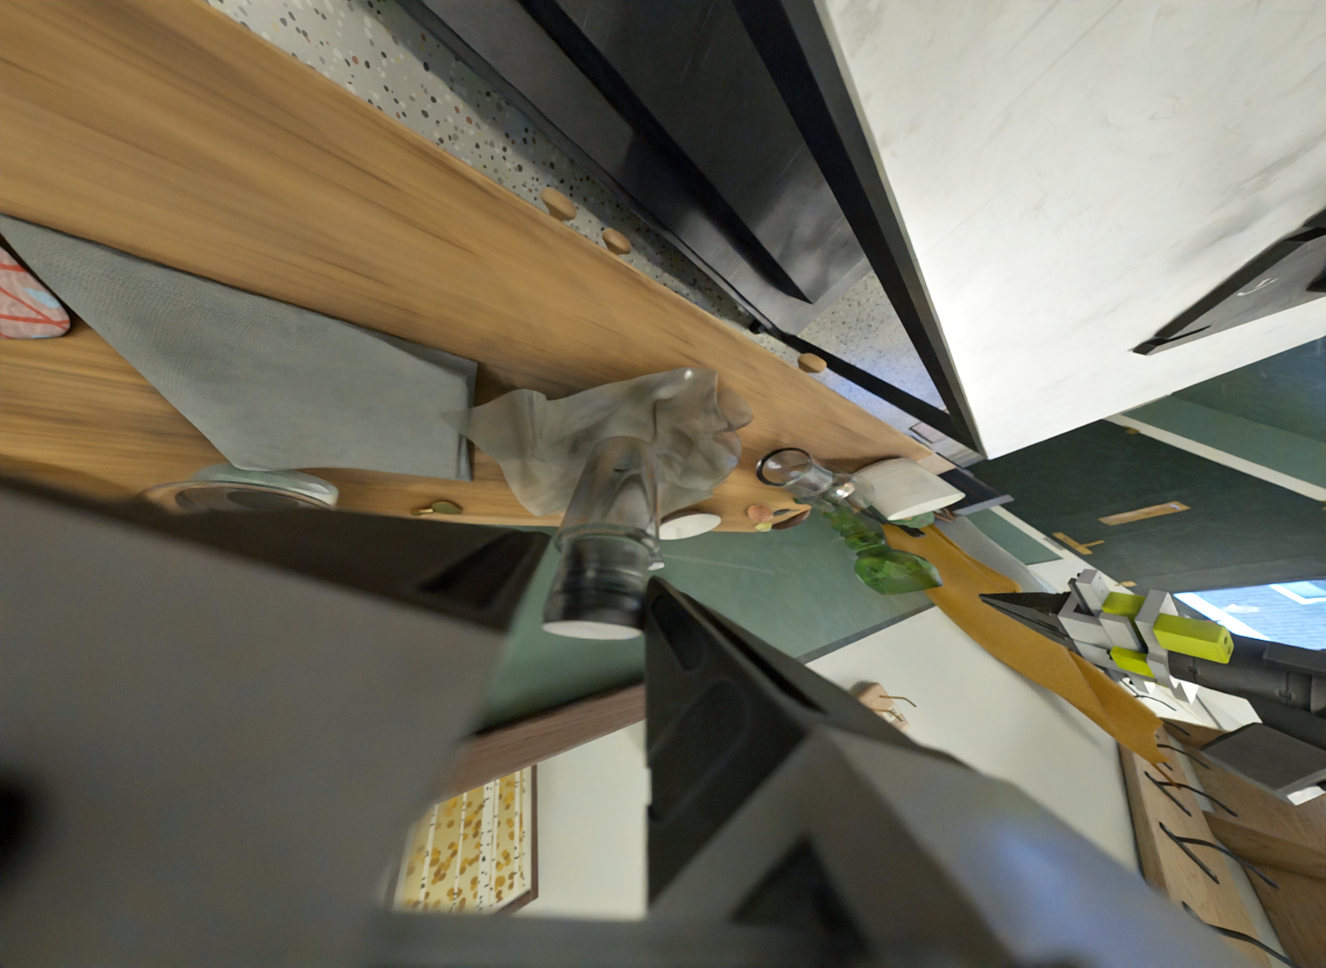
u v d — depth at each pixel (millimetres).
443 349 138
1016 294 168
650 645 66
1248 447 1588
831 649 462
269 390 136
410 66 409
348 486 219
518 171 517
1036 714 609
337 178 86
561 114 368
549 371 159
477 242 105
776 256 493
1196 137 114
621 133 391
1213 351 265
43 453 149
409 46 396
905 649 562
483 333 134
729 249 539
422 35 391
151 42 64
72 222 84
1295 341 276
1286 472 1504
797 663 58
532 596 306
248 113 74
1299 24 92
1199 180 129
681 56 302
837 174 123
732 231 507
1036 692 685
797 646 432
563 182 539
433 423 171
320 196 88
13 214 81
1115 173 121
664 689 53
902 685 478
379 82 416
